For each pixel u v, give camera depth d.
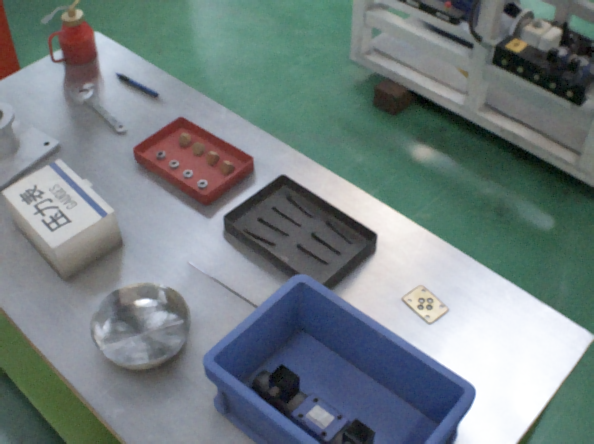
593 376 1.953
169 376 1.022
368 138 2.690
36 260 1.175
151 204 1.270
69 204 1.155
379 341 0.944
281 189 1.291
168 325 1.071
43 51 3.136
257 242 1.166
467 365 1.035
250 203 1.250
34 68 1.581
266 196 1.276
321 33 3.215
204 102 1.481
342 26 3.260
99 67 1.578
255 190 1.295
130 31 3.241
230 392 0.886
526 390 1.003
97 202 1.159
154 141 1.373
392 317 1.098
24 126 1.411
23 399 1.899
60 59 1.556
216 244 1.203
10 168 1.321
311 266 1.165
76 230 1.114
